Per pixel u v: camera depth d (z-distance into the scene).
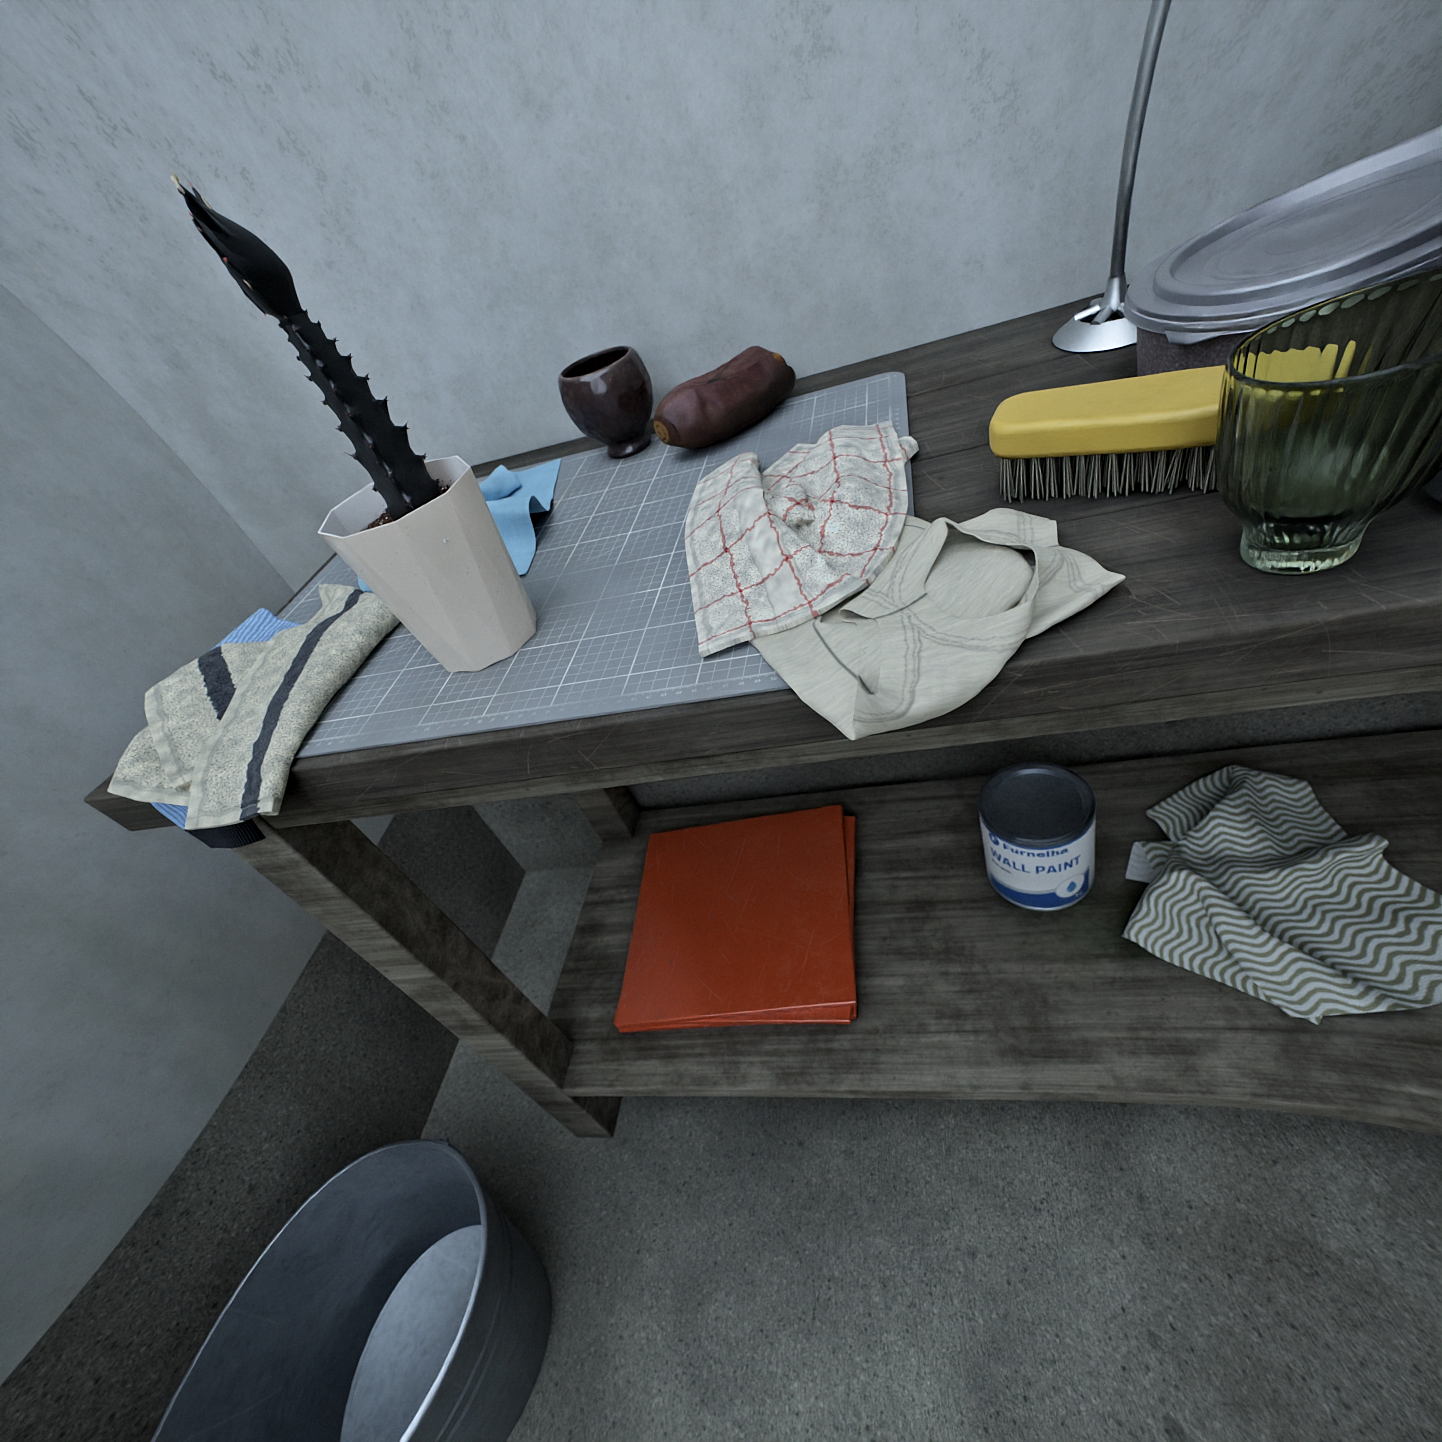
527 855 1.485
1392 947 0.823
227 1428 0.837
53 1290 0.788
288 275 0.417
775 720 0.431
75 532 0.839
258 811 0.497
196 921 0.891
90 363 0.889
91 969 0.798
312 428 0.902
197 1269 0.879
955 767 1.177
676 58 0.641
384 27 0.662
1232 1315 0.798
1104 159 0.655
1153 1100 0.794
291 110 0.706
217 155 0.738
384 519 0.524
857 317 0.751
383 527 0.449
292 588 1.076
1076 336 0.634
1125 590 0.400
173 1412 0.809
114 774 0.540
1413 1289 0.798
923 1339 0.836
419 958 0.765
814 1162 0.987
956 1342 0.828
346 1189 0.916
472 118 0.684
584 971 1.099
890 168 0.669
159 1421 0.868
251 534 1.019
